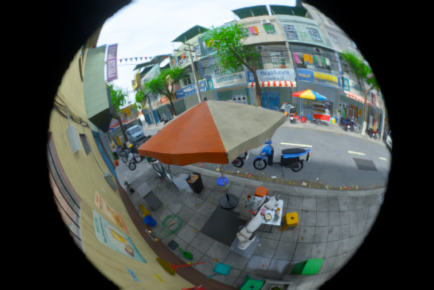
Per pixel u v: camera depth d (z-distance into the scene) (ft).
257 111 3.624
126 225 2.763
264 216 4.621
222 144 2.113
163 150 2.872
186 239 5.488
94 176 2.701
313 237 3.268
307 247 2.898
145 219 6.302
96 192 2.052
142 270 0.814
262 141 2.864
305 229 4.111
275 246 4.012
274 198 3.319
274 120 3.246
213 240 5.340
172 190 10.136
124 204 5.296
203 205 8.129
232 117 3.209
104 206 2.049
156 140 3.234
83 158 2.069
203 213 7.432
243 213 5.248
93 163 3.397
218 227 6.202
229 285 2.228
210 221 6.723
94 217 0.953
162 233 5.829
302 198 6.314
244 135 2.431
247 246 3.783
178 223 6.677
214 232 5.884
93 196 1.626
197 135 2.672
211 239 5.422
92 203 1.299
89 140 4.120
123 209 4.198
